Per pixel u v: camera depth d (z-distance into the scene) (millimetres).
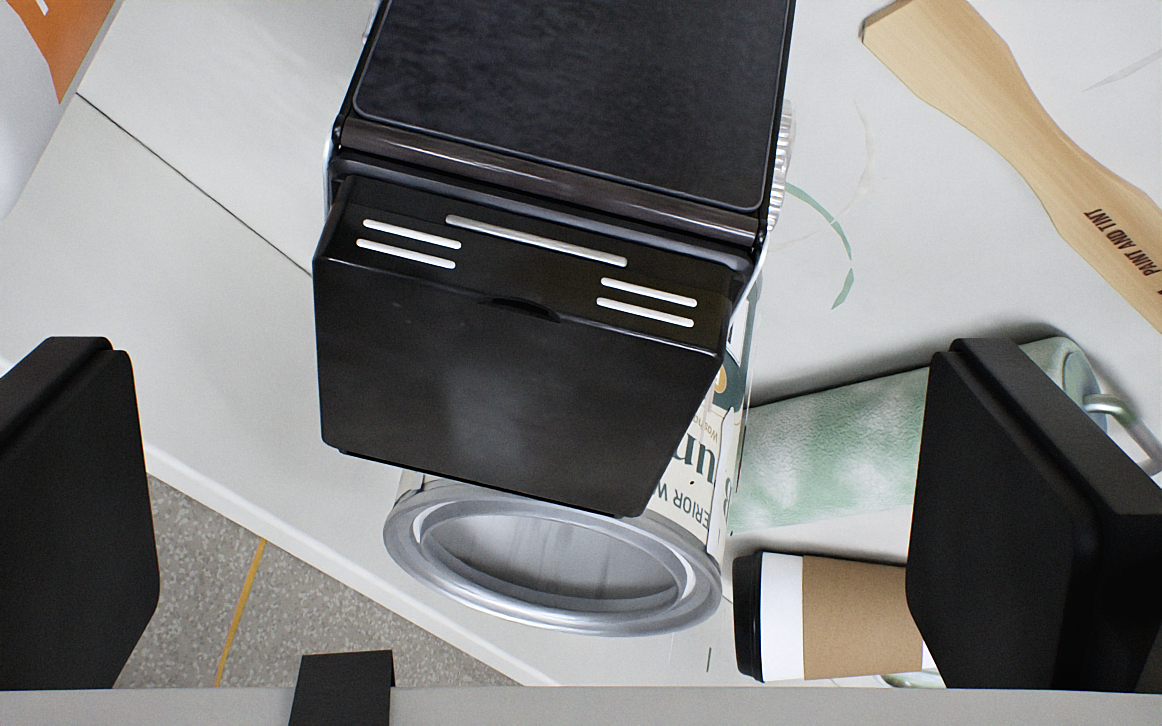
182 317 436
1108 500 89
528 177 215
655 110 228
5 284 385
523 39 231
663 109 228
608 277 211
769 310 454
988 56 328
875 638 589
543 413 236
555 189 215
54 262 400
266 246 473
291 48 381
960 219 392
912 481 444
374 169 215
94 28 262
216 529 456
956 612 116
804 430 468
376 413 249
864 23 331
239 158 434
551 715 58
